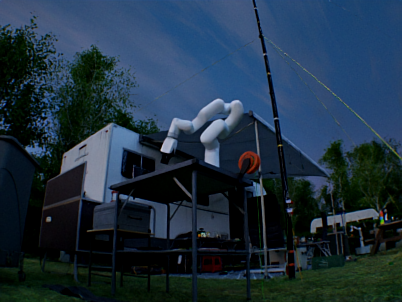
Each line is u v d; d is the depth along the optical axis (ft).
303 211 124.169
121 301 4.092
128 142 16.652
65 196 7.987
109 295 4.721
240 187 5.308
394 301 2.670
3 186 4.387
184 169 4.616
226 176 4.995
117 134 16.143
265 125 12.856
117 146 15.917
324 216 19.281
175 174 4.861
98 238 7.205
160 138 17.529
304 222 119.326
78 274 10.062
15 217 4.845
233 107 5.899
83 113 42.080
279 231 12.207
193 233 3.969
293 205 126.633
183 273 16.624
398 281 3.898
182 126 5.891
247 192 25.527
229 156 19.290
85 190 15.971
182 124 5.896
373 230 30.354
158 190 5.884
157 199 6.657
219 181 5.283
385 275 5.181
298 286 5.796
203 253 3.995
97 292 4.872
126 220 6.049
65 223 7.467
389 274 5.320
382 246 27.809
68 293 4.121
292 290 5.386
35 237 21.292
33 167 5.760
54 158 37.834
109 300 4.173
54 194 8.740
